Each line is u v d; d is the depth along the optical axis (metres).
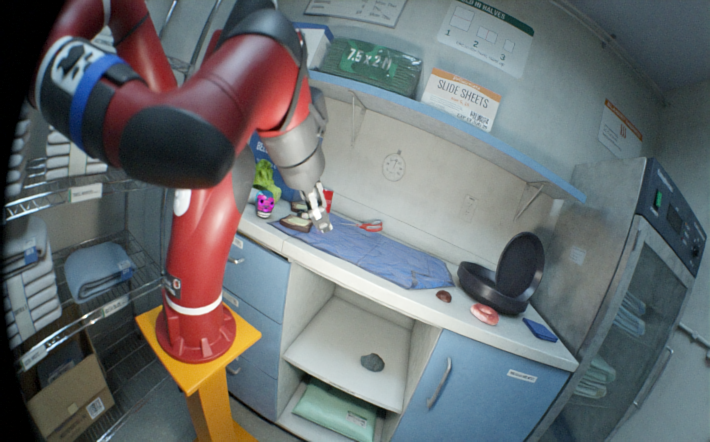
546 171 0.834
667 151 0.888
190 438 0.550
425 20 0.978
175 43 0.477
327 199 1.028
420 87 1.029
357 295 1.284
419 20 0.980
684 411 0.453
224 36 0.212
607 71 0.943
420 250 1.183
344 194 1.193
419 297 0.667
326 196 1.020
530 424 0.723
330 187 1.189
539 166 0.832
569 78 0.990
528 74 1.011
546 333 0.772
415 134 1.117
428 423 0.731
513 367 0.670
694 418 0.381
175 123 0.095
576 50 0.942
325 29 0.783
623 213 0.658
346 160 1.157
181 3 0.371
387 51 0.791
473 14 0.952
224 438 0.445
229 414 0.469
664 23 0.453
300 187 0.327
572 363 0.651
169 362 0.259
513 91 1.040
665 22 0.442
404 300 0.628
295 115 0.232
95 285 0.248
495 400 0.700
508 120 1.075
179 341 0.290
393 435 0.758
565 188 0.841
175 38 0.461
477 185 1.153
